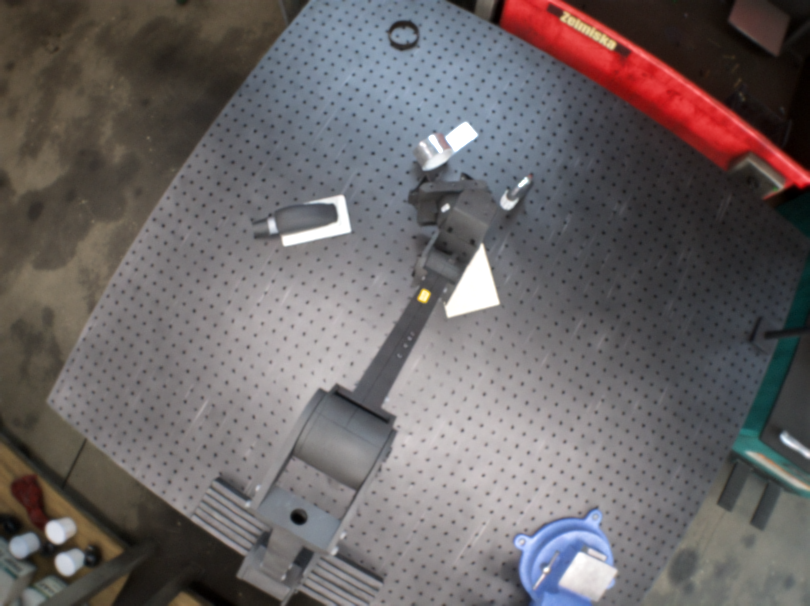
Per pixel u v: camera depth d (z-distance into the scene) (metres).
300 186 1.025
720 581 1.706
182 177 1.035
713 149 1.144
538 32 1.162
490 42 1.071
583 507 0.947
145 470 0.950
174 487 0.947
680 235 1.018
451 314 0.994
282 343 0.985
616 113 1.052
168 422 0.964
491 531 0.942
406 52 1.065
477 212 0.810
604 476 0.955
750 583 1.702
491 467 0.958
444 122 1.044
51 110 1.945
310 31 1.072
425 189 0.891
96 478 1.751
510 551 0.948
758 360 0.985
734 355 0.986
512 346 0.999
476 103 1.051
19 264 1.856
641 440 0.964
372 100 1.050
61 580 1.498
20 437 1.764
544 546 0.888
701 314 0.997
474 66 1.062
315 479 0.953
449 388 0.977
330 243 1.010
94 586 1.236
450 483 0.954
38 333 1.820
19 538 1.443
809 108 1.099
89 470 1.754
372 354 0.984
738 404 0.973
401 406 0.972
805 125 1.088
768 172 1.044
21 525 1.515
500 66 1.063
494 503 0.949
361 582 0.899
